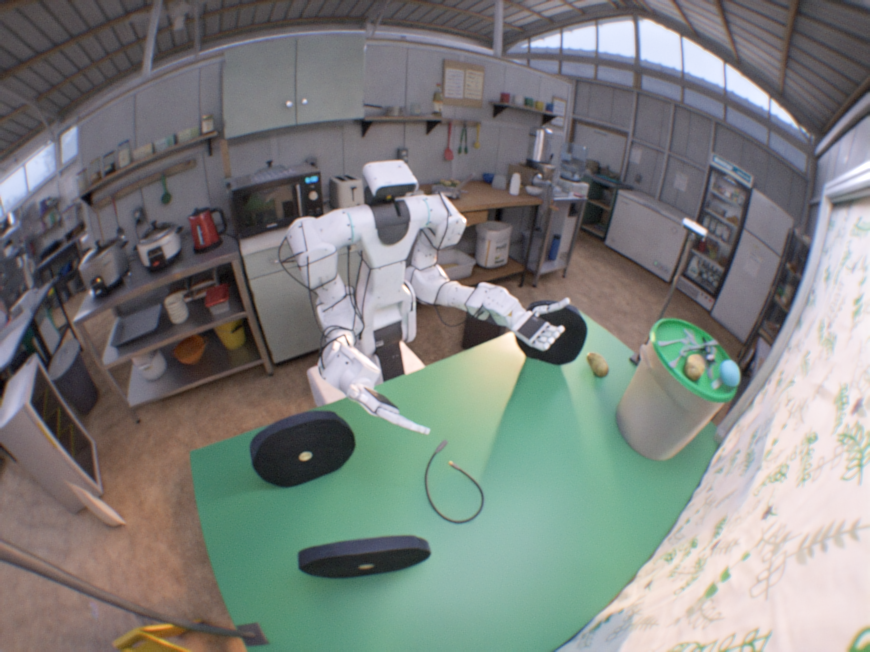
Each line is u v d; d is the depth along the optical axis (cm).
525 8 296.9
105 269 106.6
